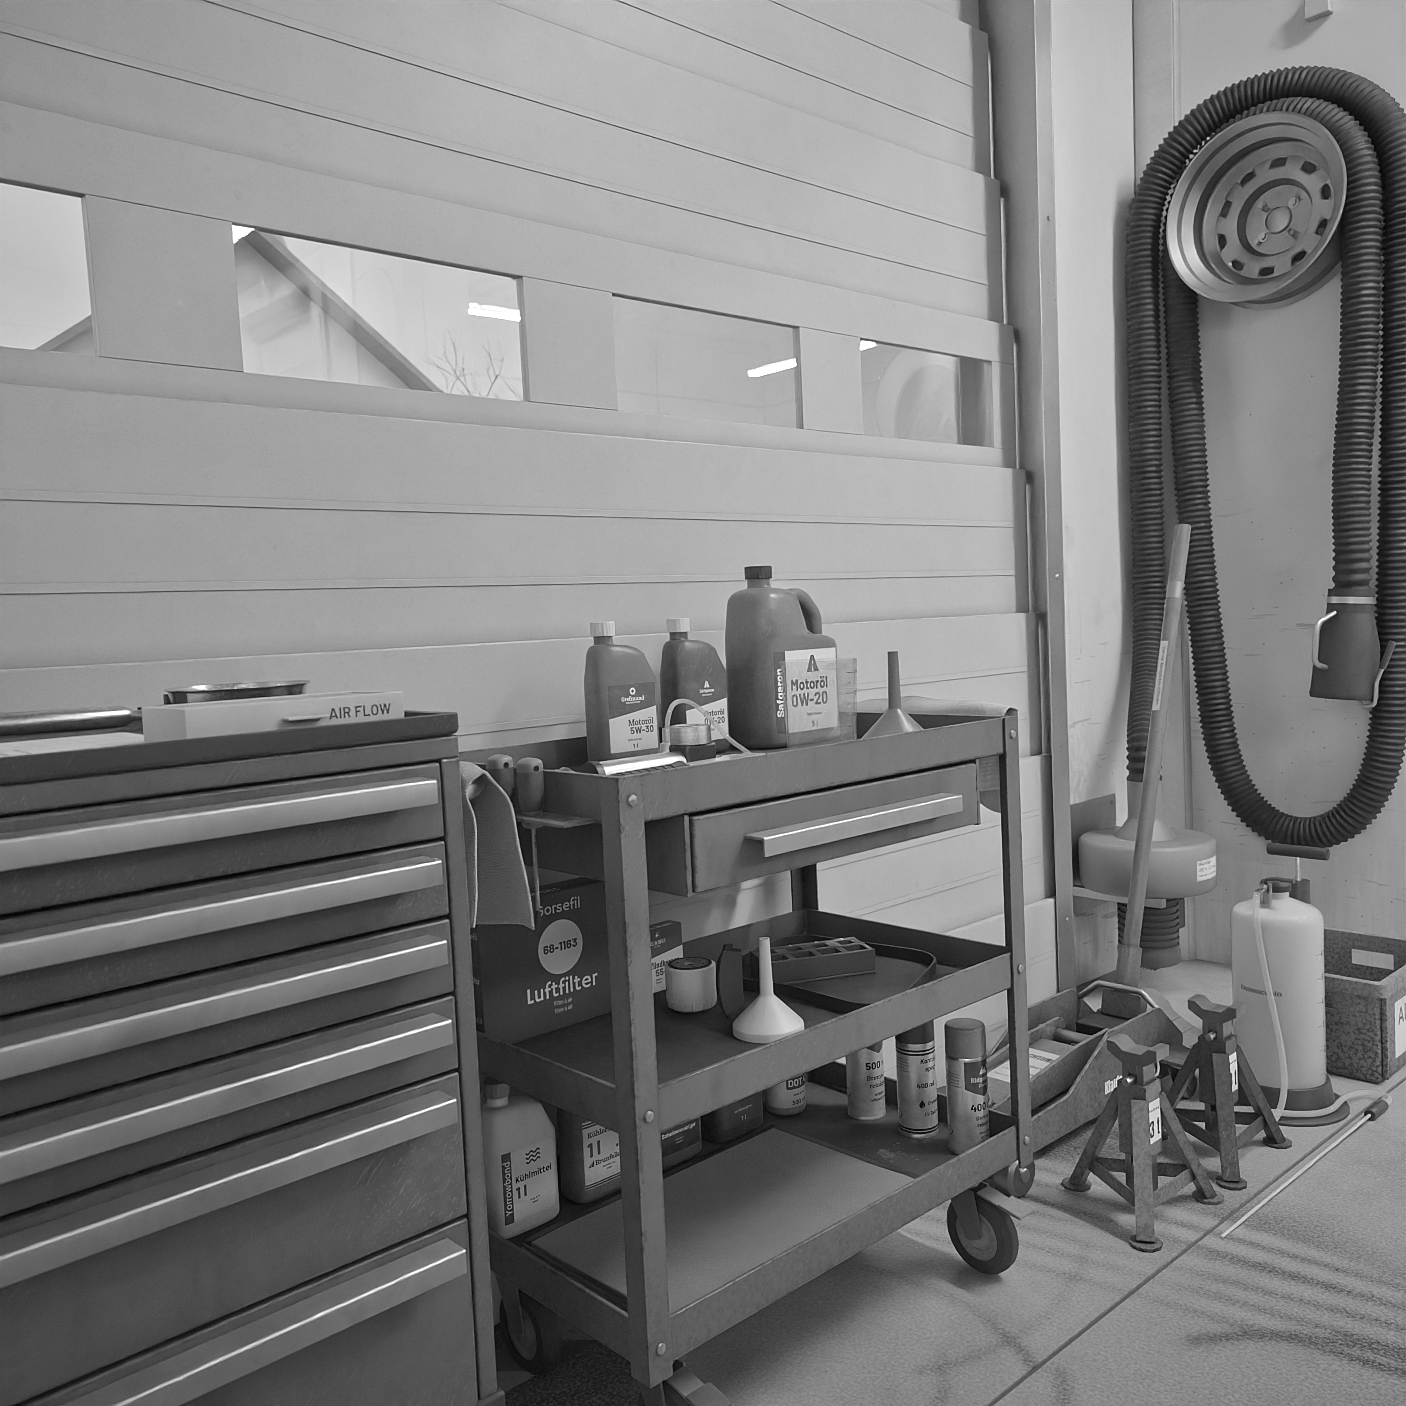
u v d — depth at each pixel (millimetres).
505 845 1382
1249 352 3313
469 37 1918
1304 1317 1790
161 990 1048
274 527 1673
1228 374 3358
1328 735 3245
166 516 1579
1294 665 3293
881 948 2085
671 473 2149
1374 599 3025
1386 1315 1788
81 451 1511
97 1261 1019
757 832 1524
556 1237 1696
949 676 2658
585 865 1599
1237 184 3256
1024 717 2854
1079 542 3323
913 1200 1752
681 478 2164
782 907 2289
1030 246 2846
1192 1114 2371
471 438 1877
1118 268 3427
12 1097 974
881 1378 1689
